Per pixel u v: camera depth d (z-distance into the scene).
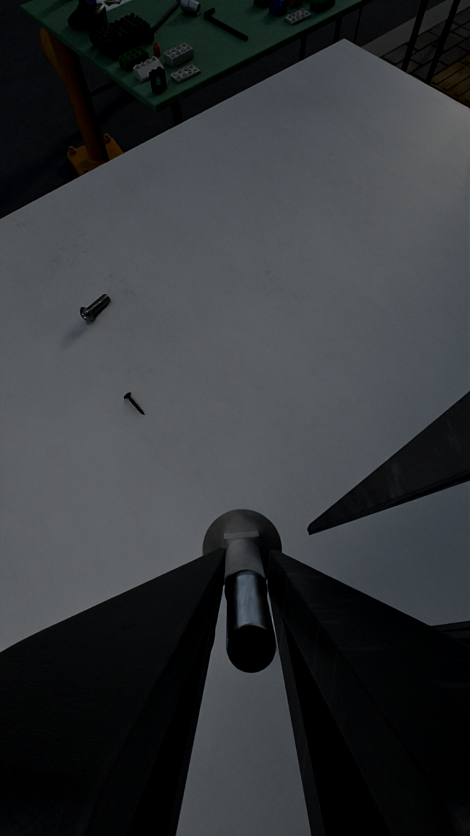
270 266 0.571
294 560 0.093
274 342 0.521
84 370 0.506
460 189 0.632
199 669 0.076
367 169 0.651
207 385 0.497
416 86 0.741
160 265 0.573
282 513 0.436
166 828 0.056
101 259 0.578
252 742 0.356
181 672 0.057
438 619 0.394
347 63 0.771
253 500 0.442
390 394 0.491
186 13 1.095
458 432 0.084
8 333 0.529
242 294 0.552
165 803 0.059
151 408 0.485
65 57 1.532
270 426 0.476
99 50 1.025
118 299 0.549
